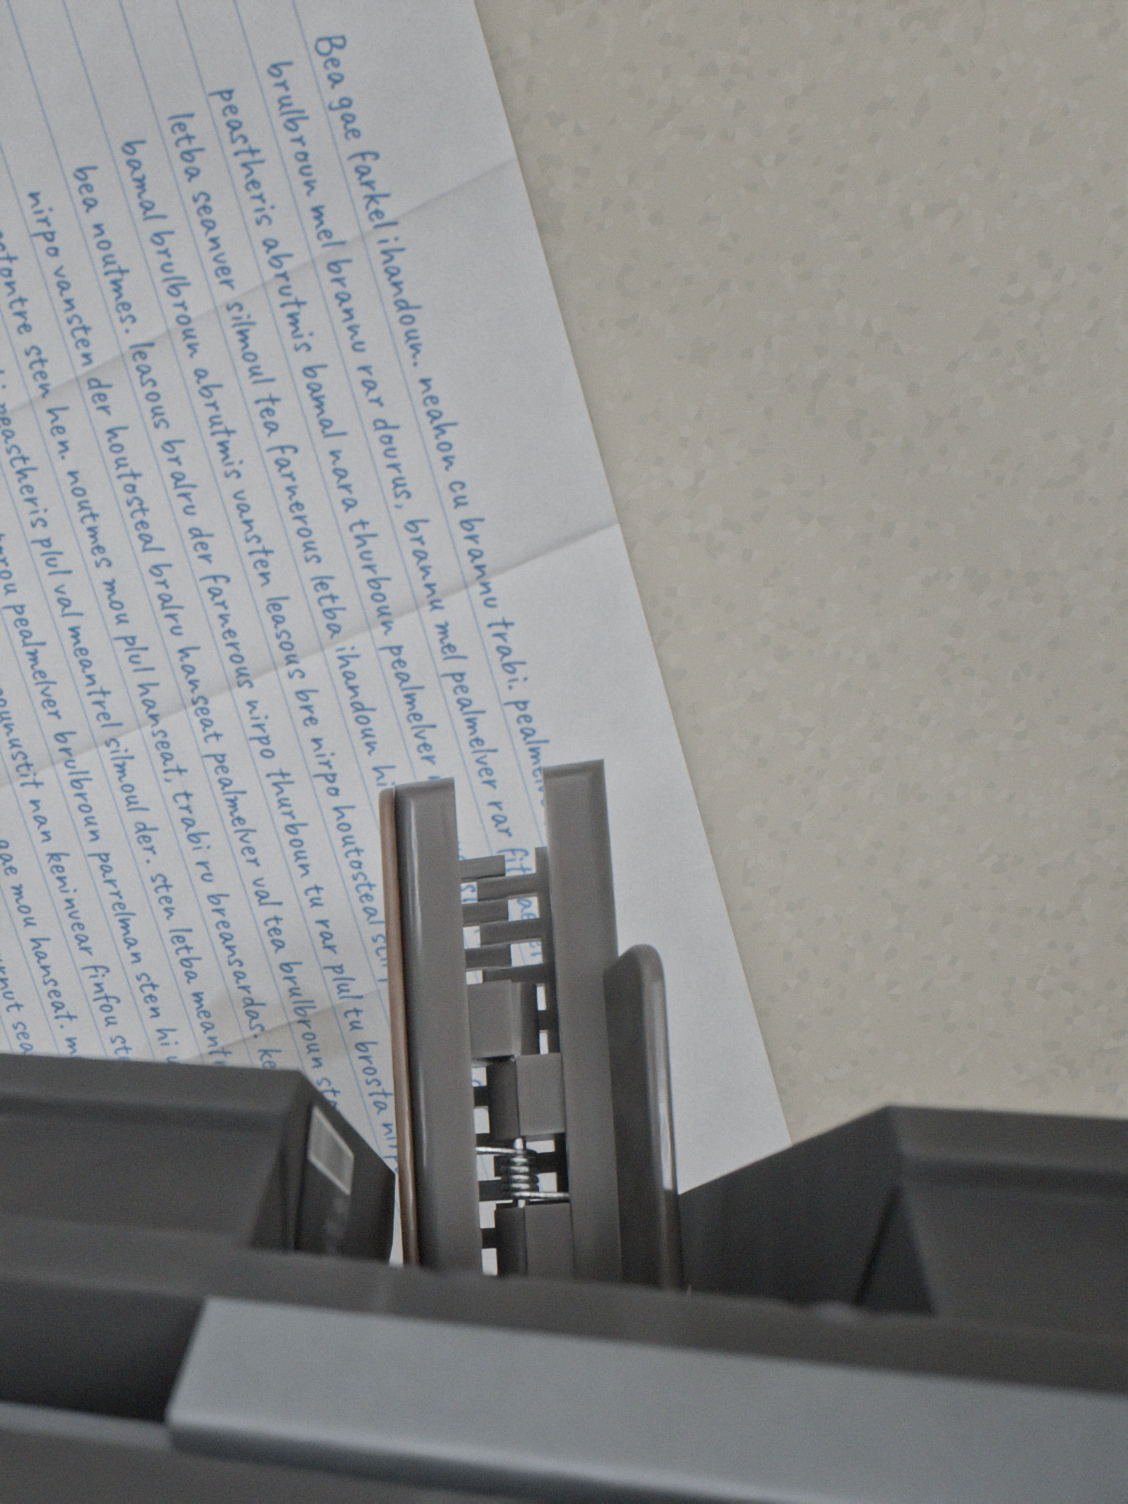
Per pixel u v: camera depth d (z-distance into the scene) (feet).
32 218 0.672
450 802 0.508
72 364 0.682
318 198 0.649
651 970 0.444
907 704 0.653
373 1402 0.189
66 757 0.722
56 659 0.712
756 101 0.614
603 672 0.670
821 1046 0.691
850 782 0.664
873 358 0.627
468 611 0.674
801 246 0.623
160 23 0.645
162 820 0.720
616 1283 0.485
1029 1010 0.671
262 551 0.685
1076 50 0.591
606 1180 0.485
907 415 0.629
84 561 0.700
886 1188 0.236
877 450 0.634
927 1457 0.171
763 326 0.631
